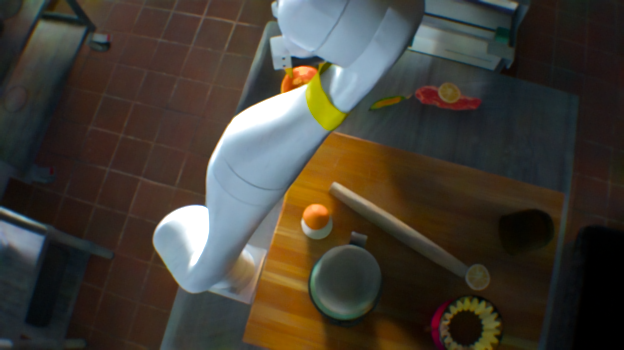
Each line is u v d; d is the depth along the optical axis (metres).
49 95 1.919
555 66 2.115
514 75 2.104
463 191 0.979
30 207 1.996
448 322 0.854
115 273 1.910
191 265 0.645
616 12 2.195
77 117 2.107
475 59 1.084
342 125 1.070
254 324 0.919
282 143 0.484
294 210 0.978
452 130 1.061
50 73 1.949
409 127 1.065
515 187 0.978
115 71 2.164
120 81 2.149
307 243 0.959
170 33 2.209
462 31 1.012
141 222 1.966
